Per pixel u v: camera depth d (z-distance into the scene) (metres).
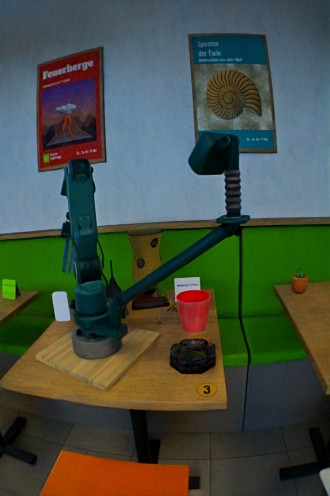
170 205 1.617
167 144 1.555
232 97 1.445
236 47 1.382
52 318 1.734
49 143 1.595
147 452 1.032
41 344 0.845
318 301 1.002
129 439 1.387
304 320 0.882
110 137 1.577
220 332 1.482
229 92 1.441
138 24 1.427
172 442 1.358
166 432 1.426
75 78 1.504
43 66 1.503
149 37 1.439
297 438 1.243
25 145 1.634
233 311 1.629
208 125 1.490
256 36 1.353
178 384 0.657
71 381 0.672
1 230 1.762
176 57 1.451
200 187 1.581
